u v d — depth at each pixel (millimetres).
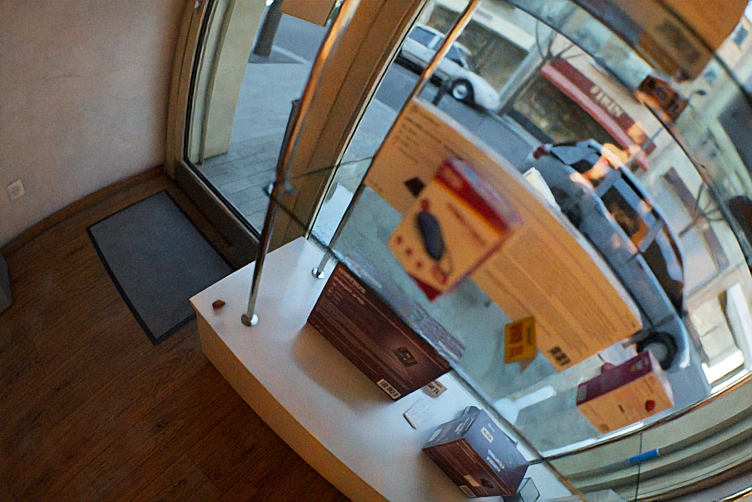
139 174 1205
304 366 747
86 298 877
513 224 279
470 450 629
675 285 2525
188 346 1015
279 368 715
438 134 359
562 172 2783
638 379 326
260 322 755
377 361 738
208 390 972
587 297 355
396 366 708
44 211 798
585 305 362
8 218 604
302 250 939
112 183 1094
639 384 329
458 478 714
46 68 346
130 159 1092
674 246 2403
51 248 854
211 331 752
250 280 804
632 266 2761
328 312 736
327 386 745
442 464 729
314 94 298
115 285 967
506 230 278
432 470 736
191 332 1046
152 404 848
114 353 855
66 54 382
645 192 2393
